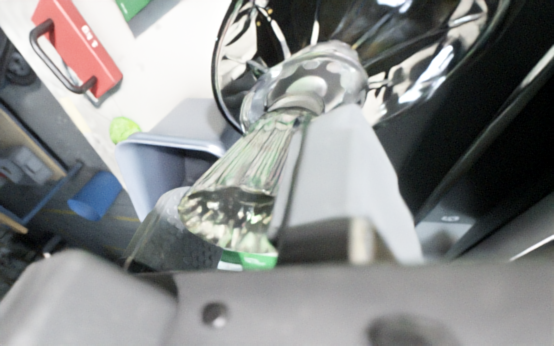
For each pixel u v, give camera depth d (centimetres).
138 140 22.3
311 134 5.0
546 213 11.8
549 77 15.9
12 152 164.4
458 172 16.0
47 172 180.7
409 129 22.8
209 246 9.9
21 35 31.1
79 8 25.3
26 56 33.8
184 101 28.2
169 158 33.8
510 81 17.3
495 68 17.0
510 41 15.7
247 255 58.9
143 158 28.3
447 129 21.2
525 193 17.7
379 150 5.7
